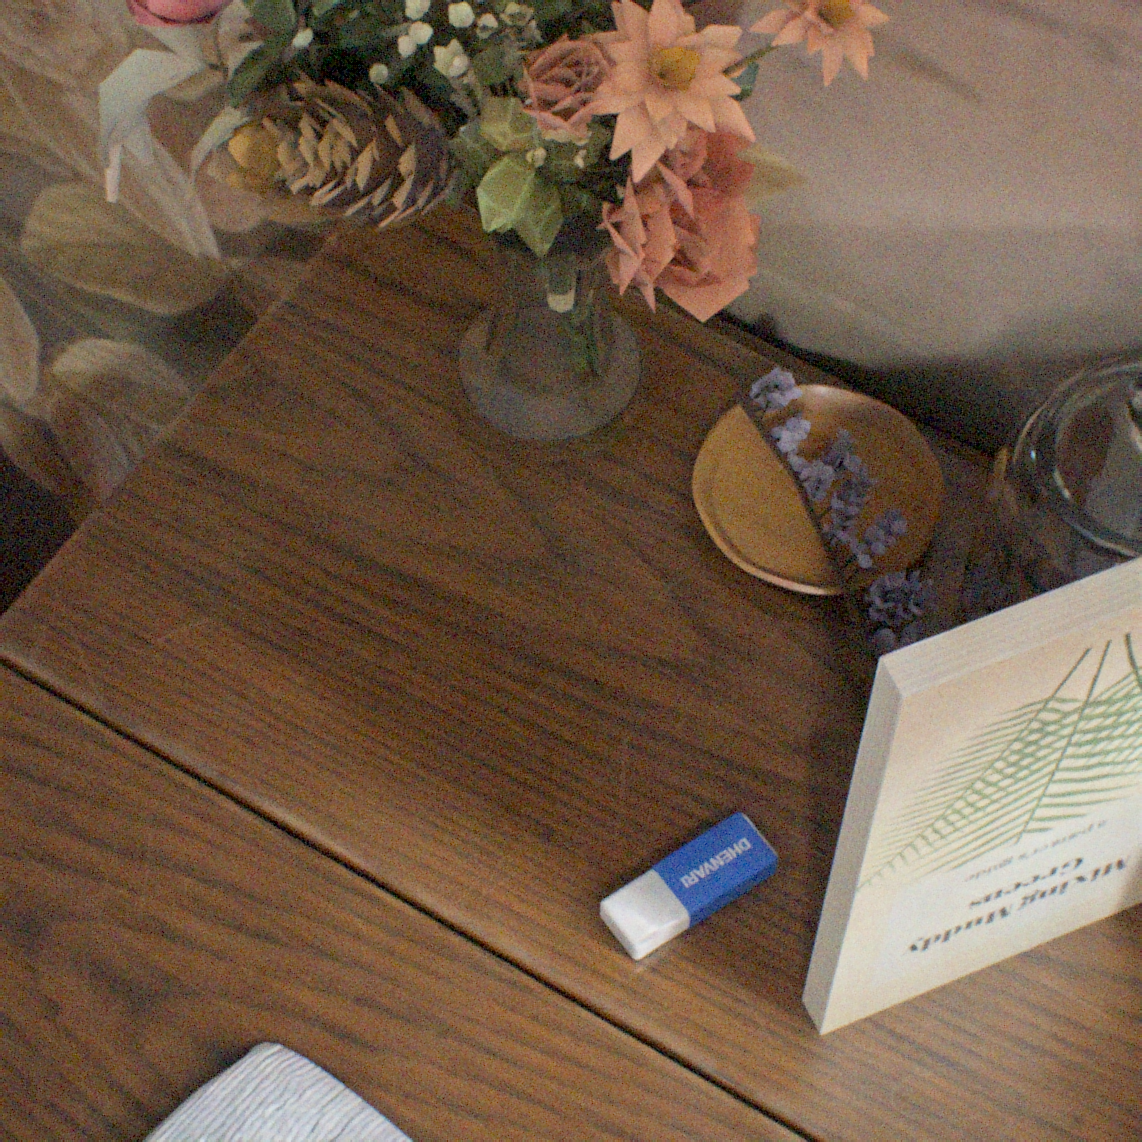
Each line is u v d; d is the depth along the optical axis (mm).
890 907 954
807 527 1134
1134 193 1050
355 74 1005
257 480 1145
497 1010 1028
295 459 1151
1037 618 841
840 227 1158
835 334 1212
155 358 1567
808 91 1108
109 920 1043
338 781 1075
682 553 1132
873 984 1007
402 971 1035
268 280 1439
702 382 1176
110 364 1602
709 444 1144
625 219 930
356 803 1070
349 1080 1013
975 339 1163
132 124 1056
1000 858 961
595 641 1110
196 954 1037
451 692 1096
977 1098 1015
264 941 1040
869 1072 1019
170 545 1128
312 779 1075
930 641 836
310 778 1075
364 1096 1010
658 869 1045
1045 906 1017
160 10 979
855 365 1220
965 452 1190
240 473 1147
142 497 1139
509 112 938
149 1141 985
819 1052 1023
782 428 1133
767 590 1124
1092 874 1011
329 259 1204
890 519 1117
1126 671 879
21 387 1687
